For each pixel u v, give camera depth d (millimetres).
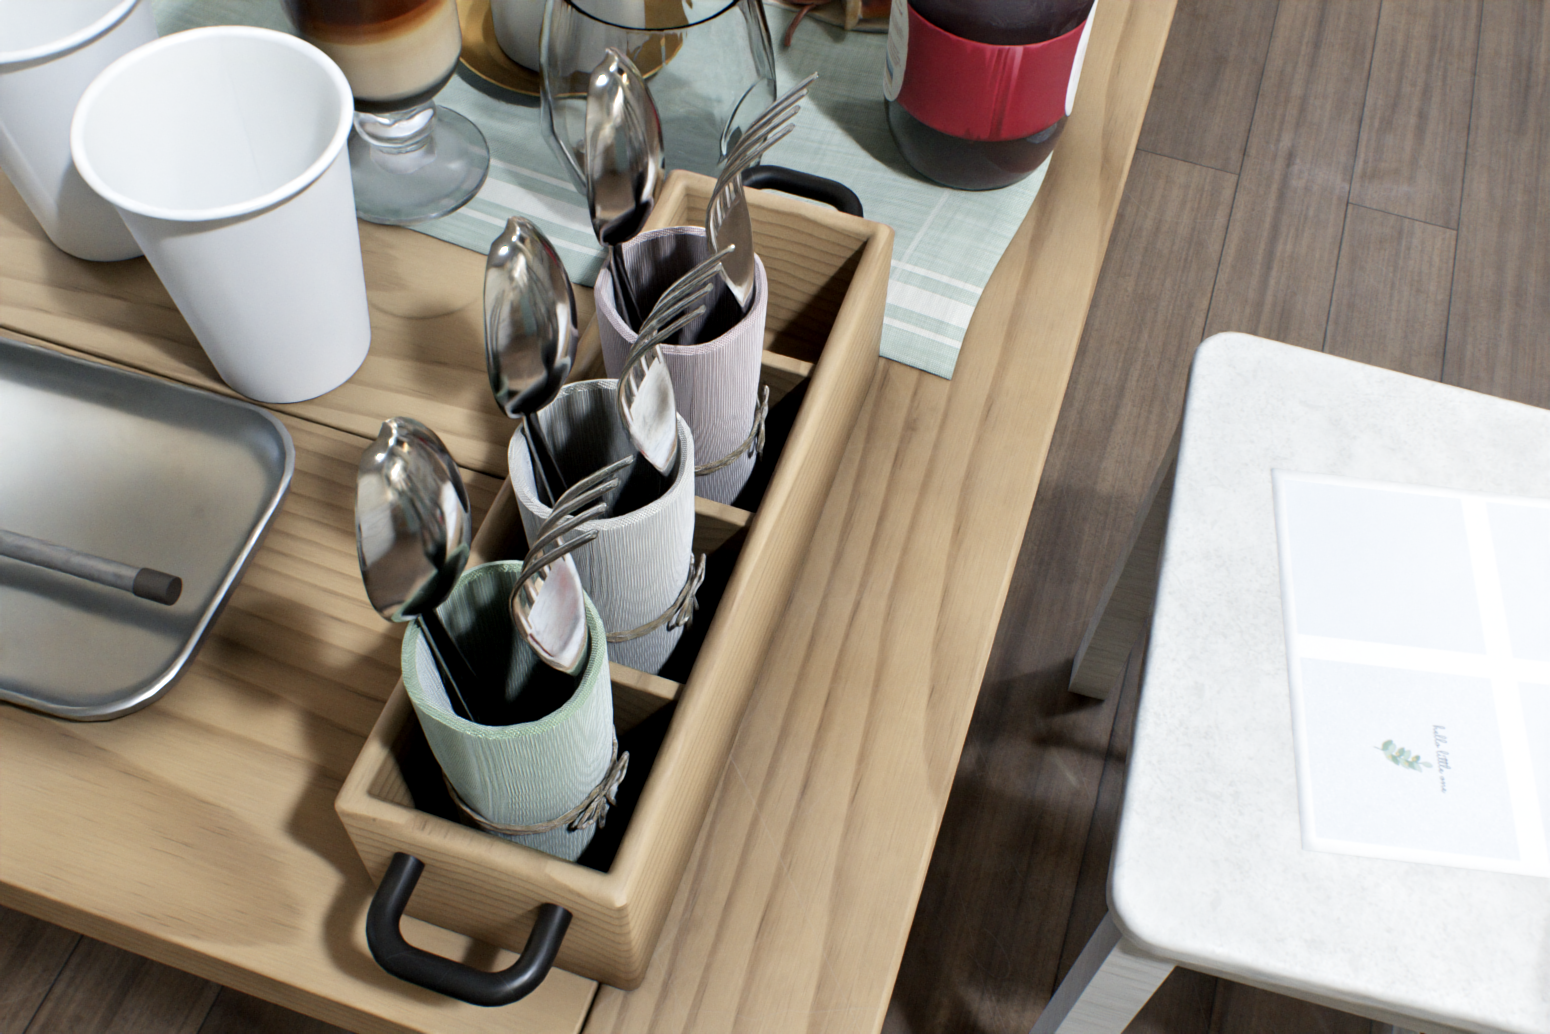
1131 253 1676
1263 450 956
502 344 359
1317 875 802
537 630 347
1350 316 1639
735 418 468
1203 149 1773
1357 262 1684
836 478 565
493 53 679
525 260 352
